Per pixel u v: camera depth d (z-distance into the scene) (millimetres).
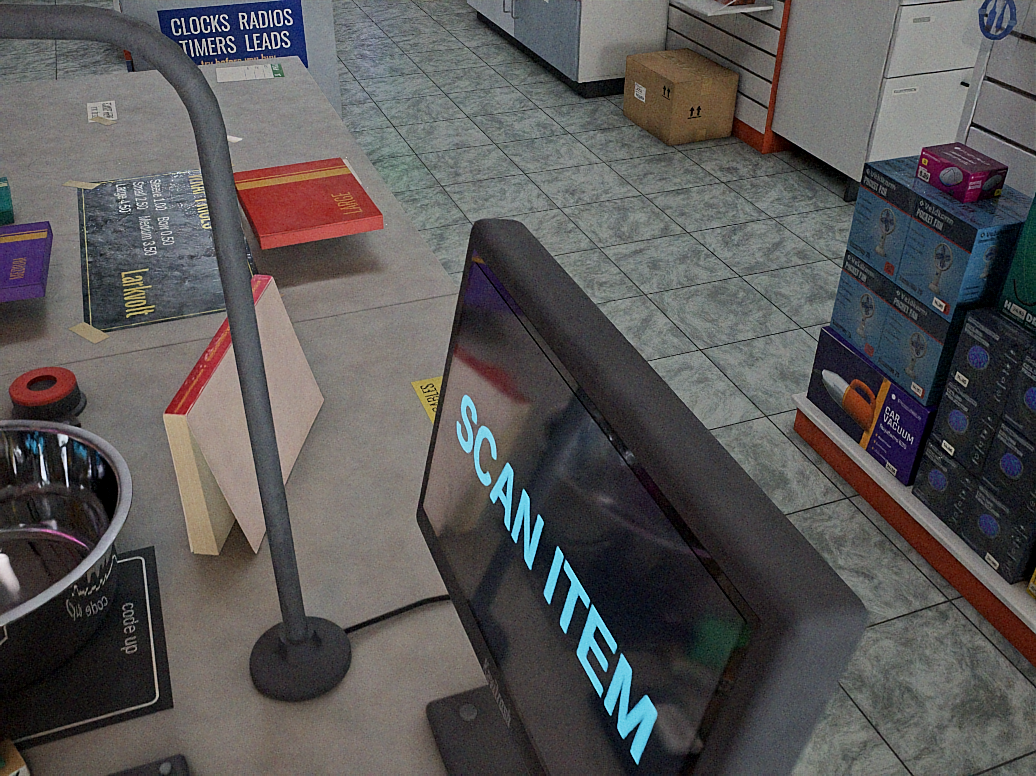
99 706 683
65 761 648
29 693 692
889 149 3446
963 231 1850
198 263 1220
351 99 4512
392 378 1015
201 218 1326
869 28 3298
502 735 649
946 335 1945
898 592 2023
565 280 513
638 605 407
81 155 1509
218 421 773
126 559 800
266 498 619
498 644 542
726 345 2798
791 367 2706
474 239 564
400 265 1219
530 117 4325
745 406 2556
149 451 915
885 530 2174
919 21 3201
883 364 2143
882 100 3320
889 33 3216
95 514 793
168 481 880
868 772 1682
